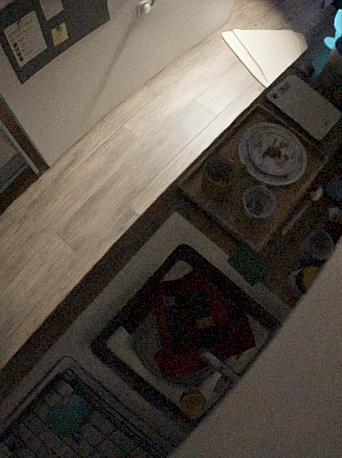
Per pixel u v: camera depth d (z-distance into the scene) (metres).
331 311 0.154
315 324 0.161
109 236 1.725
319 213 0.828
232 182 0.733
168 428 0.668
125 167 1.841
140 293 0.815
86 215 1.755
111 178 1.820
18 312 1.593
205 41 2.161
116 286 0.761
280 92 0.919
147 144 1.887
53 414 0.566
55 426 0.559
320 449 0.078
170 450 0.657
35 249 1.694
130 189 1.803
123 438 0.663
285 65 2.102
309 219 0.823
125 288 0.760
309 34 2.253
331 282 0.185
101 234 1.727
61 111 1.569
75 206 1.768
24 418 0.643
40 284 1.641
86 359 0.710
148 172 1.835
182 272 0.936
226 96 2.008
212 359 0.572
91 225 1.740
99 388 0.697
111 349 0.868
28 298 1.617
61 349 0.714
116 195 1.792
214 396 0.838
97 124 1.923
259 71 2.068
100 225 1.741
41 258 1.681
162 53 1.912
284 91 0.921
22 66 1.139
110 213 1.761
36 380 0.689
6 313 1.588
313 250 0.798
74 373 0.681
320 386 0.109
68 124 1.697
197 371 0.844
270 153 0.842
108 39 1.439
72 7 1.103
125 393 0.690
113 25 1.386
